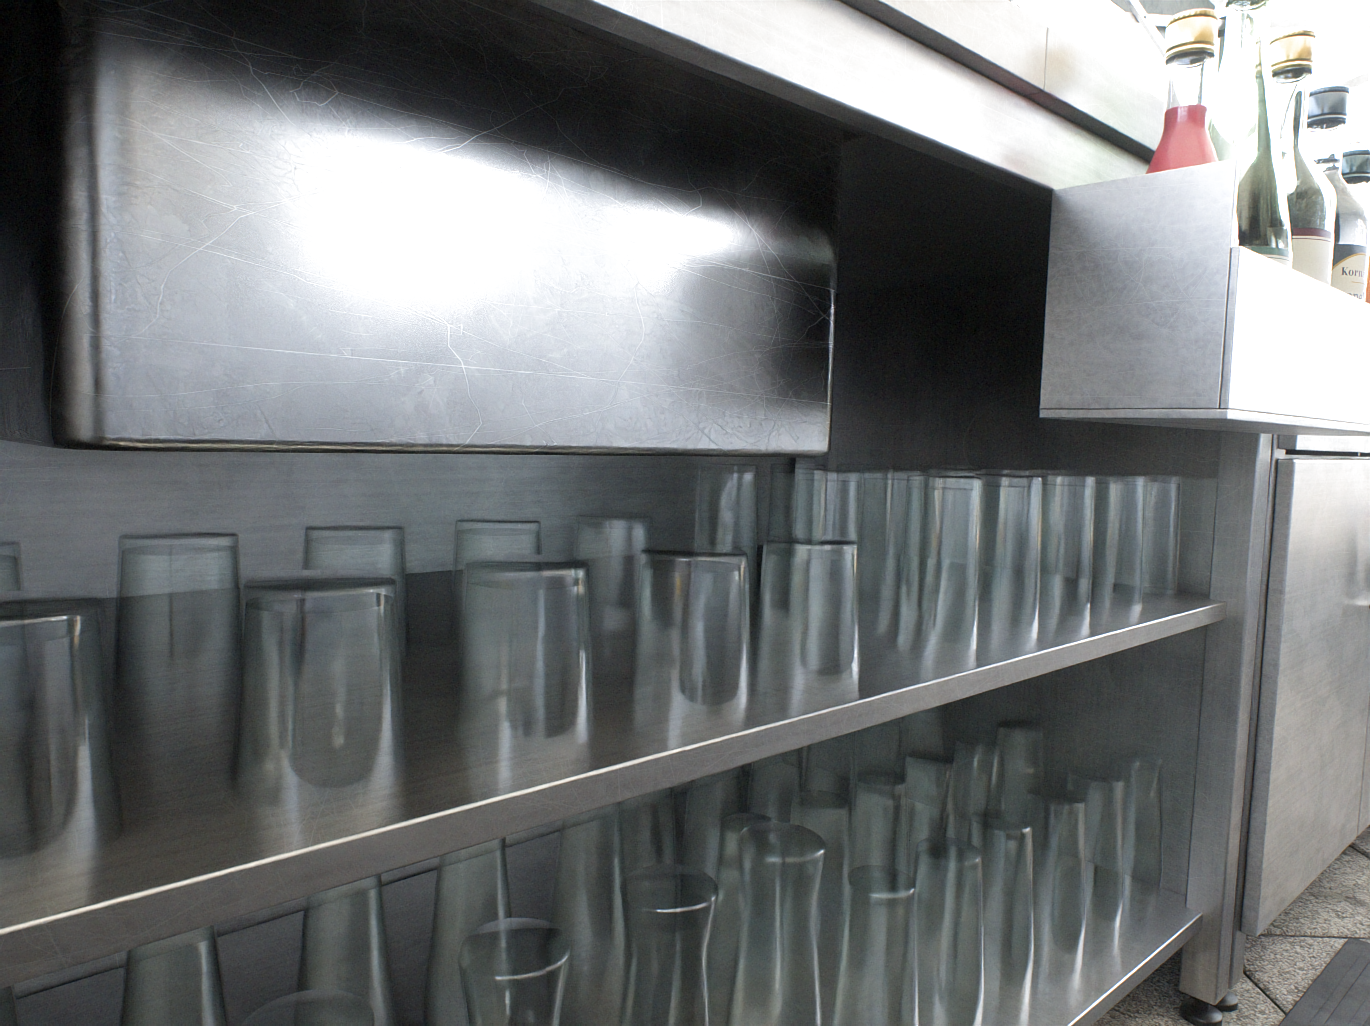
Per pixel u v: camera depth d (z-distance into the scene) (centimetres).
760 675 65.6
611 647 72.8
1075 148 65.3
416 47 46.6
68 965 31.6
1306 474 107.0
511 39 50.0
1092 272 61.8
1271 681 106.3
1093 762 118.5
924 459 134.8
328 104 43.9
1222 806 104.9
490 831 42.4
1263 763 107.2
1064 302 63.2
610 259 55.5
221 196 41.2
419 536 107.5
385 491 104.3
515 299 51.4
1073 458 119.1
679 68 57.7
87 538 85.7
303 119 43.2
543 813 44.2
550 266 52.7
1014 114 59.7
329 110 44.0
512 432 52.0
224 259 41.5
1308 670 113.8
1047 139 62.7
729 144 61.1
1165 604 100.6
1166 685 111.8
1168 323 58.5
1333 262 79.8
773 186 64.1
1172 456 110.5
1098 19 277.0
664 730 52.8
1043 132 62.3
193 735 49.6
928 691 65.3
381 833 38.8
